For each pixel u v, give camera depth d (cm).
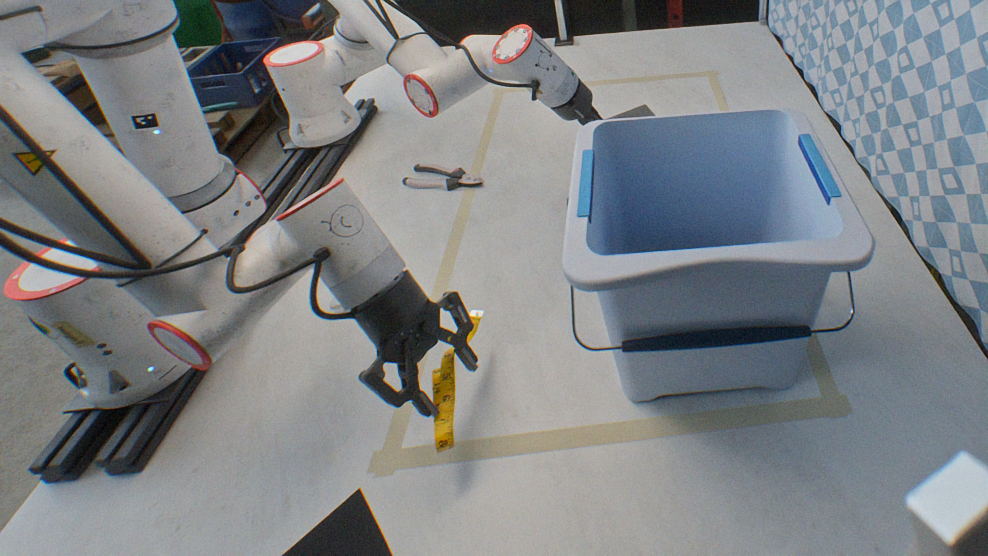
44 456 67.0
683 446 68.2
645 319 61.2
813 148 67.4
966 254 80.5
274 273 62.5
